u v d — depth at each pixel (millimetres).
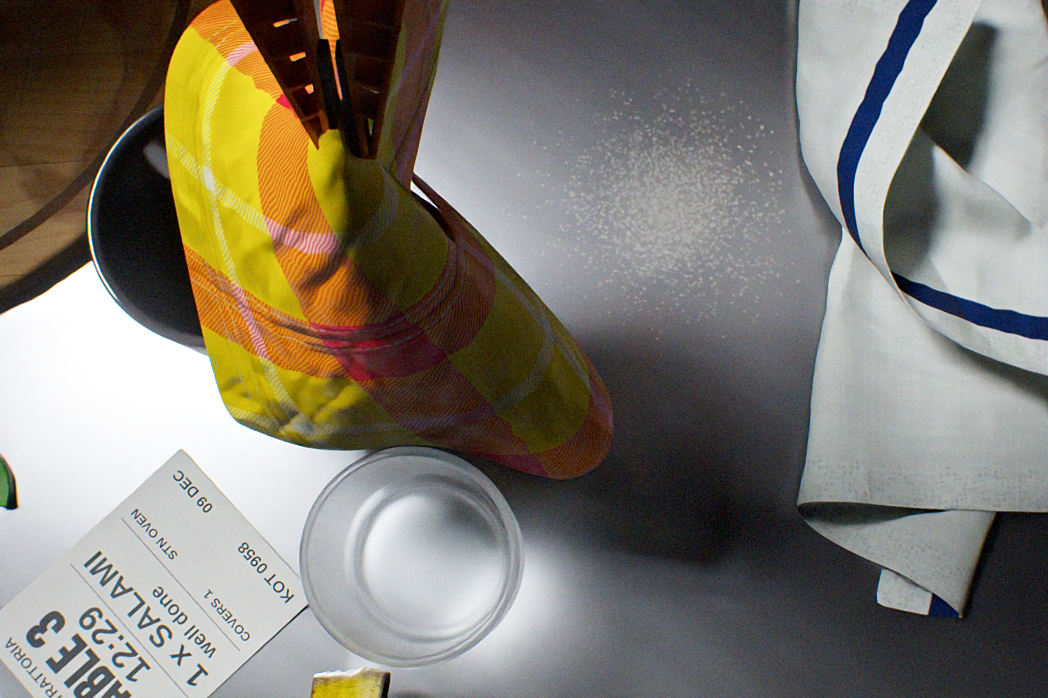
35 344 564
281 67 275
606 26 585
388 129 357
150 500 552
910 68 522
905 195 557
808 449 539
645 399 558
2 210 555
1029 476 546
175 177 387
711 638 543
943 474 541
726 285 566
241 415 439
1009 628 542
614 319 564
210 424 558
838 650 541
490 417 410
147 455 556
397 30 262
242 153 336
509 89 580
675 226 570
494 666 541
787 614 544
